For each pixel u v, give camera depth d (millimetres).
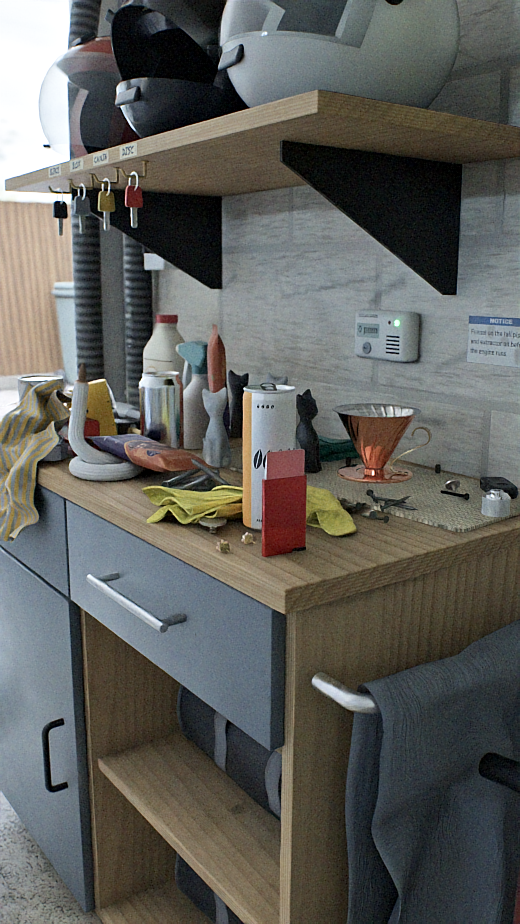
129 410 1519
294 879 822
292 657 771
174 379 1222
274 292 1507
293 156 958
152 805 1116
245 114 880
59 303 7911
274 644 767
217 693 857
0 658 1477
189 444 1329
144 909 1282
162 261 1729
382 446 1107
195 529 908
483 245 1118
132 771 1195
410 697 730
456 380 1183
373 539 876
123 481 1122
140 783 1166
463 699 777
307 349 1449
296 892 827
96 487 1088
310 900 842
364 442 1109
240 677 816
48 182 1359
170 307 1814
